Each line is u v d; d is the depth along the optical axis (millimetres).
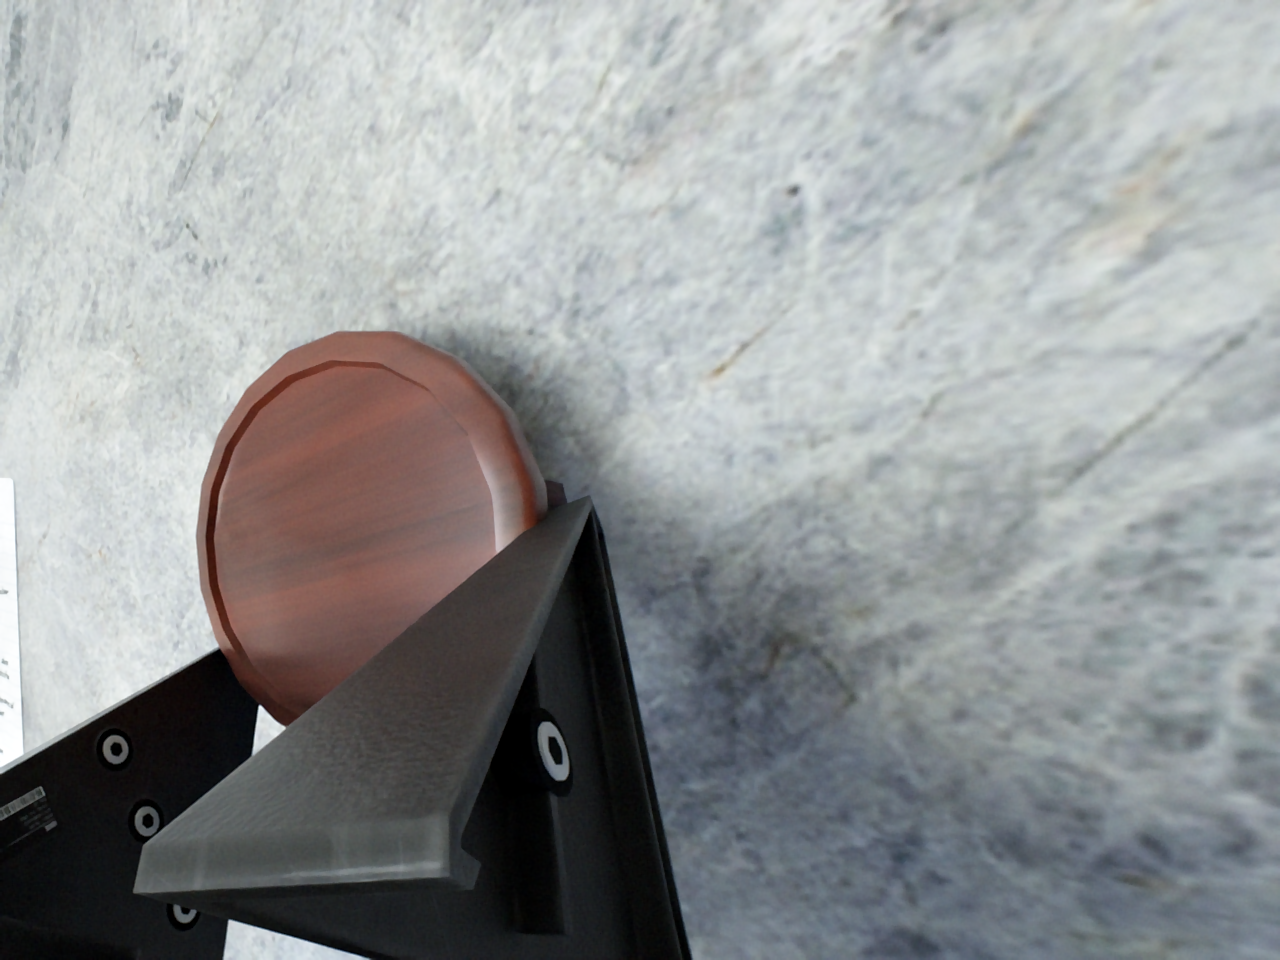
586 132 114
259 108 167
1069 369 80
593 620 91
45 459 266
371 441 116
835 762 98
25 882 106
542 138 119
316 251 158
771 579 101
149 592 222
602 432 116
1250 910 76
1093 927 84
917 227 88
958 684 89
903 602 91
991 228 84
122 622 236
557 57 116
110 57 210
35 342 263
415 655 51
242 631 146
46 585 276
